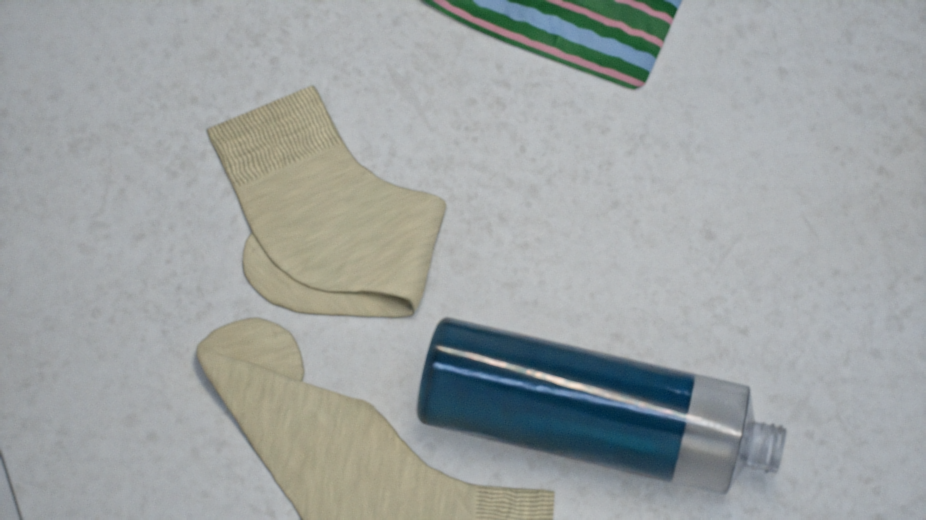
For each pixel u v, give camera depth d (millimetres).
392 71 1165
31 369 1086
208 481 1060
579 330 1097
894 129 1150
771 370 1087
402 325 1098
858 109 1156
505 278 1110
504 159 1141
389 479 1058
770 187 1134
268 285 1105
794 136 1148
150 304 1103
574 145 1145
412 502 1052
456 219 1125
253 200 1126
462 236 1121
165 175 1136
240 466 1063
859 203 1130
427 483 1055
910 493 1058
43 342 1093
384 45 1173
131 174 1136
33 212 1126
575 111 1154
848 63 1169
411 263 1096
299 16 1181
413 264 1096
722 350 1092
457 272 1111
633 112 1154
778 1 1186
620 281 1109
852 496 1057
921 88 1162
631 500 1056
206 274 1110
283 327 1097
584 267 1113
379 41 1174
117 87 1160
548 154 1143
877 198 1132
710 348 1093
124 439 1069
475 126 1150
